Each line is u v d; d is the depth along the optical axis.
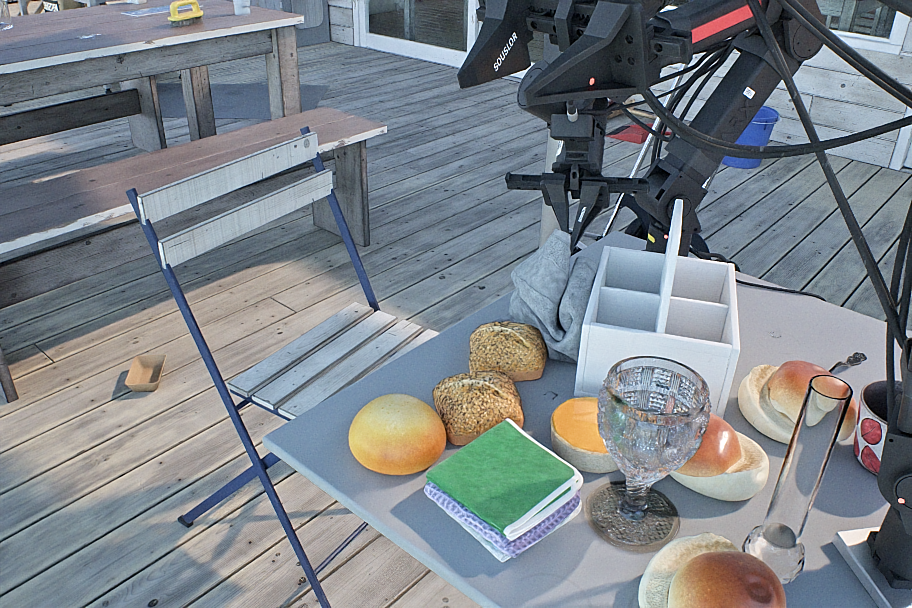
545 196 0.921
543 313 0.876
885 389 0.754
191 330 1.247
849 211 0.559
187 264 2.685
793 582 0.619
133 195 1.177
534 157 3.745
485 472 0.681
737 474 0.677
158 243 1.193
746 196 3.356
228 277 2.607
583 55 0.454
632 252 0.941
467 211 3.142
